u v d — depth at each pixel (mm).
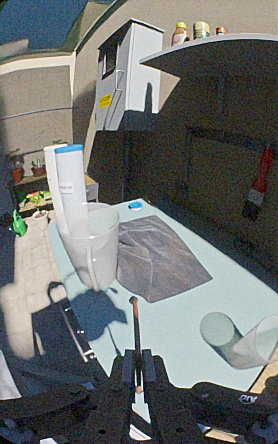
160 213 566
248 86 272
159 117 601
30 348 605
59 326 808
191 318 246
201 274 336
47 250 1416
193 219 545
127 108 519
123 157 808
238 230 466
